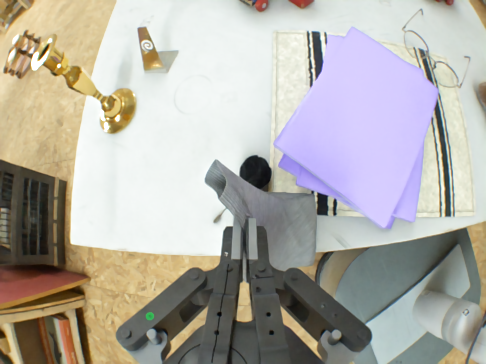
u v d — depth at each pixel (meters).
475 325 0.228
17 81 1.423
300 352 0.086
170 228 0.322
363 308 0.478
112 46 0.420
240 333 0.096
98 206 0.349
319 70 0.330
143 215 0.332
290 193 0.302
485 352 0.142
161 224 0.325
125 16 0.437
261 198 0.217
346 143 0.276
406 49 0.315
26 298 0.528
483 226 0.669
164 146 0.348
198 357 0.078
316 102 0.292
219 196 0.152
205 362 0.077
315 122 0.287
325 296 0.109
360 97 0.284
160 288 0.863
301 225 0.276
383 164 0.263
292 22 0.358
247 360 0.085
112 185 0.351
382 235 0.274
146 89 0.376
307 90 0.326
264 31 0.362
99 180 0.357
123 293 0.881
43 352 0.770
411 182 0.260
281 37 0.352
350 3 0.351
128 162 0.353
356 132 0.276
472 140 0.268
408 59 0.311
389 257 0.492
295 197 0.270
